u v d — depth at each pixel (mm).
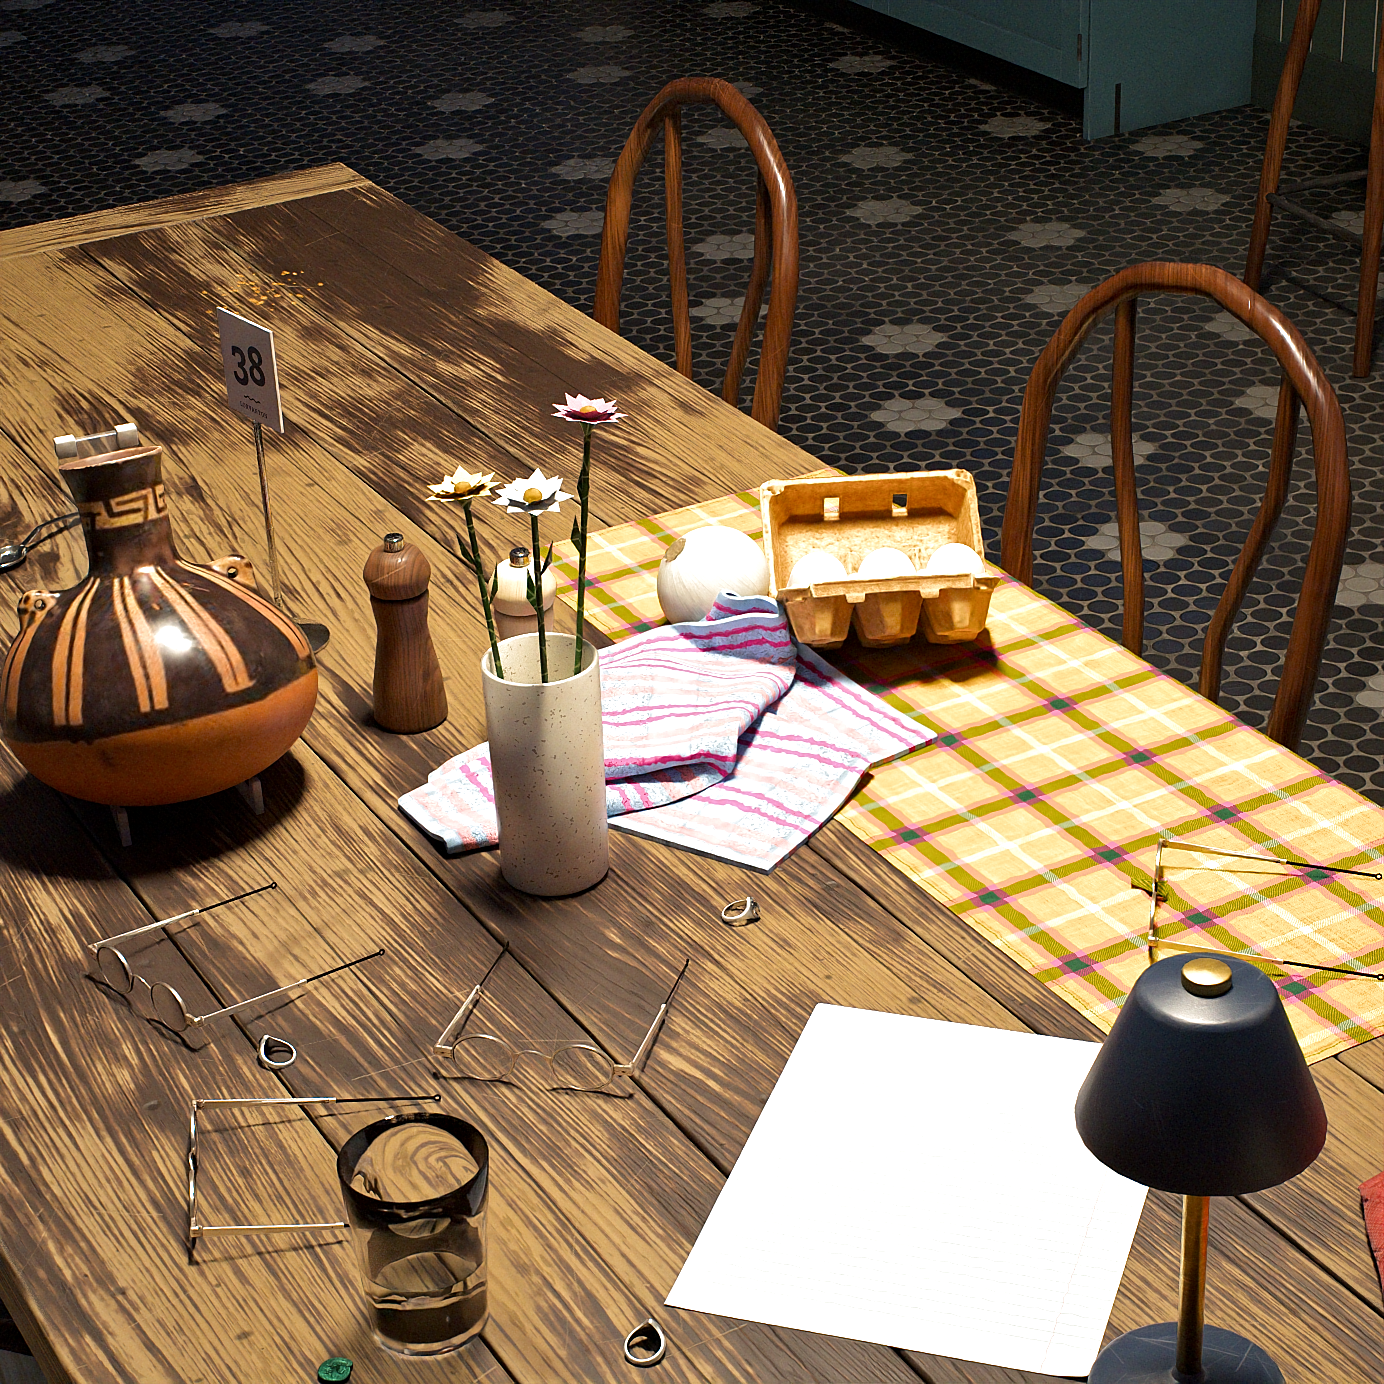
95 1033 1710
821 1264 1495
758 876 1832
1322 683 3631
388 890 1836
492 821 1878
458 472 1751
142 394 2598
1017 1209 1527
